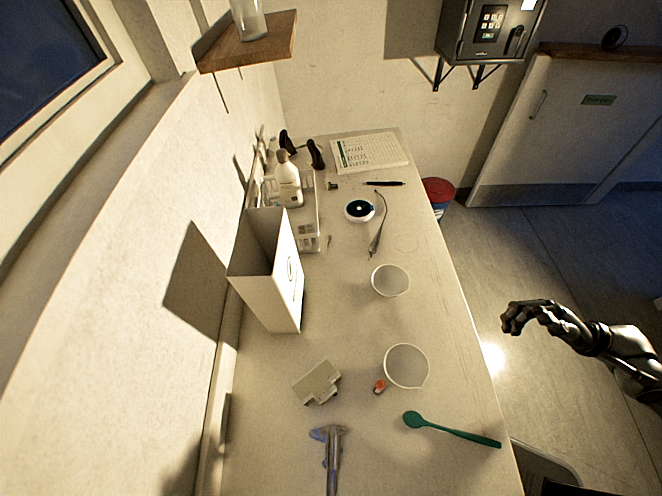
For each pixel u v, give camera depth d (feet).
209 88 1.658
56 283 0.604
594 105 3.865
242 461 1.451
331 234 2.259
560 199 5.766
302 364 1.705
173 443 1.107
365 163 2.658
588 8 3.062
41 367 0.546
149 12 1.047
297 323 1.709
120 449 0.825
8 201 0.657
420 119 4.746
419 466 1.341
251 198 2.337
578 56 3.189
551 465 2.883
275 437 1.499
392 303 1.854
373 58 3.870
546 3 2.596
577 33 3.347
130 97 1.149
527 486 2.818
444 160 5.531
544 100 3.914
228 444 1.505
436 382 1.549
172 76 1.302
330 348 1.739
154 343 1.049
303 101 4.457
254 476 1.406
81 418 0.701
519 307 1.300
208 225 1.591
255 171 2.512
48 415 0.608
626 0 2.926
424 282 1.910
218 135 1.788
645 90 3.522
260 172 2.690
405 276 1.844
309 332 1.815
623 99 3.702
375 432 1.453
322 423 1.510
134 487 0.860
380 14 3.361
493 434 1.369
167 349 1.130
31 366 0.524
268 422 1.546
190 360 1.304
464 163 5.585
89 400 0.734
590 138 4.390
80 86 0.919
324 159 2.857
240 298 1.929
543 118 4.180
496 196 5.825
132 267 0.954
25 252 0.692
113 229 0.785
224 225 1.831
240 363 1.757
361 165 2.647
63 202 0.801
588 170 5.006
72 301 0.638
